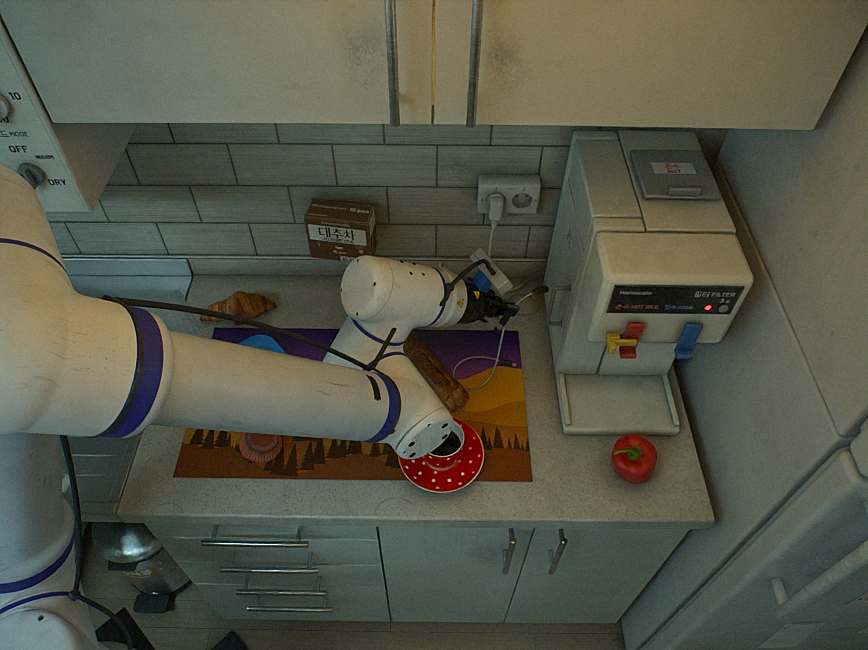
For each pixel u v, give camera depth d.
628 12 0.734
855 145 0.812
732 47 0.763
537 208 1.316
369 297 0.954
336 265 1.480
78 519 0.818
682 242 0.988
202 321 1.419
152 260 1.470
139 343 0.589
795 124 0.841
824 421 0.873
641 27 0.747
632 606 1.697
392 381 0.926
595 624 1.827
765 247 1.037
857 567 0.862
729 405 1.159
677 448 1.226
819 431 0.885
